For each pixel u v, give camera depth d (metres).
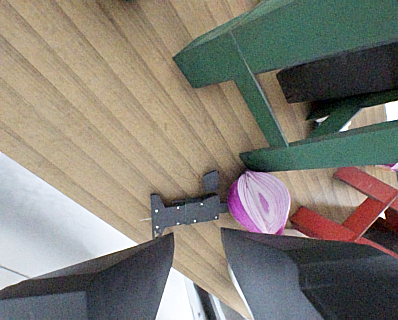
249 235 0.071
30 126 0.132
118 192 0.167
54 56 0.126
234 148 0.200
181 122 0.171
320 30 0.069
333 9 0.062
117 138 0.155
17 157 0.134
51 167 0.143
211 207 0.191
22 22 0.116
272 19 0.077
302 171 0.250
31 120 0.131
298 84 0.126
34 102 0.129
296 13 0.070
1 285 0.180
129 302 0.053
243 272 0.073
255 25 0.084
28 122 0.131
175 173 0.183
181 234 0.206
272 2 0.086
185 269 0.222
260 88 0.111
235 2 0.159
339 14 0.062
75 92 0.136
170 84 0.158
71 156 0.146
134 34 0.139
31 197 0.286
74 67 0.131
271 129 0.133
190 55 0.133
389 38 0.058
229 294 0.266
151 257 0.071
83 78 0.135
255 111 0.133
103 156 0.154
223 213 0.219
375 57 0.081
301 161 0.134
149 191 0.178
